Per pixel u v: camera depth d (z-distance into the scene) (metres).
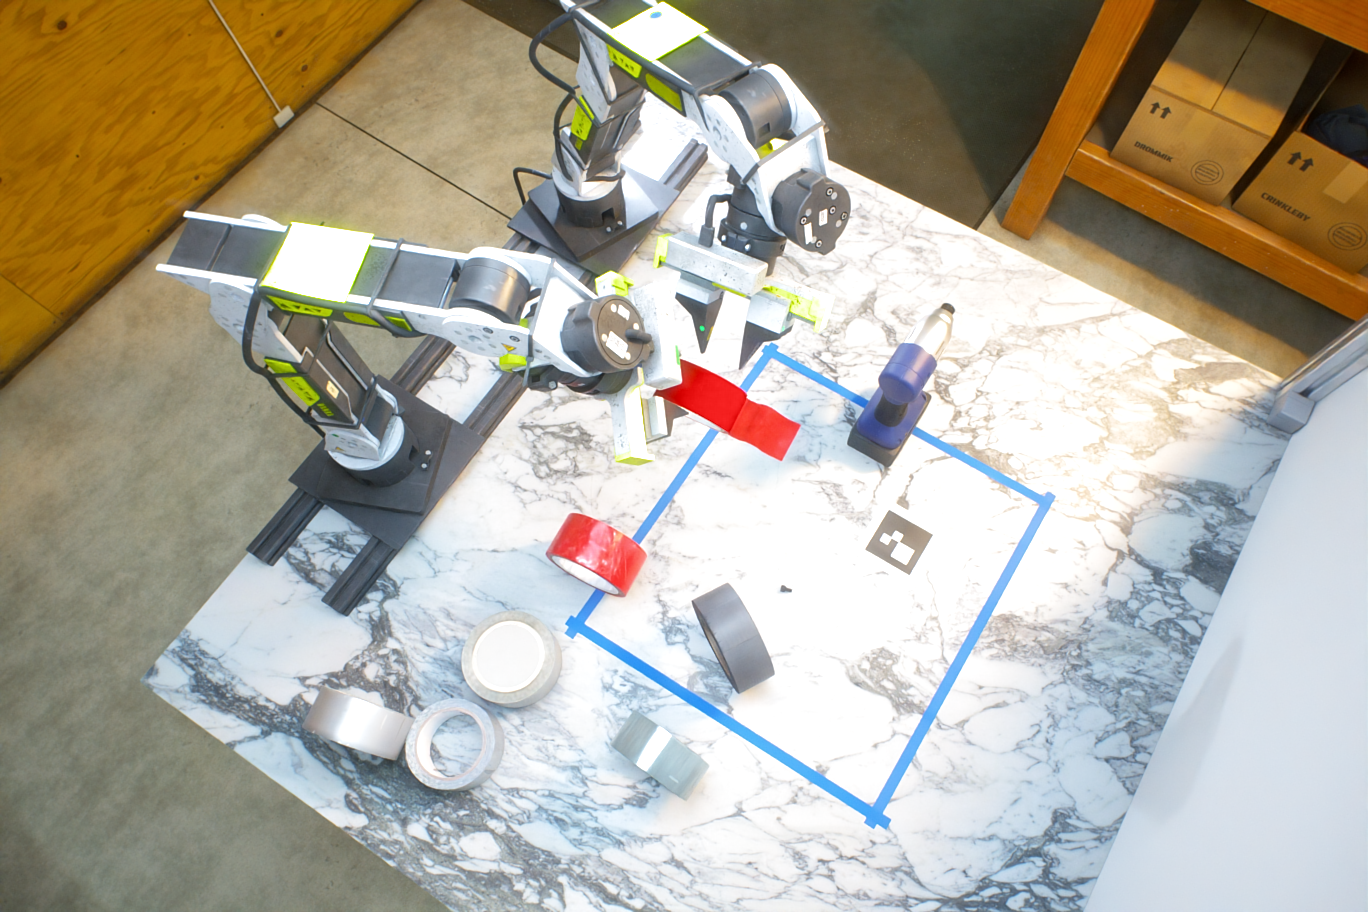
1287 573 0.992
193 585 2.086
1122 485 1.189
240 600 1.137
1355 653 0.778
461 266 0.719
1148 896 0.885
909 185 2.478
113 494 2.167
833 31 2.682
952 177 2.488
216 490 2.170
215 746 1.956
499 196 2.480
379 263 0.712
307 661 1.109
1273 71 1.881
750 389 1.242
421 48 2.674
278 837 1.889
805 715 1.084
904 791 1.052
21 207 2.079
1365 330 1.058
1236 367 1.252
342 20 2.541
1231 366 1.253
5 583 2.089
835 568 1.150
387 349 2.308
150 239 2.404
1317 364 1.148
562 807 1.047
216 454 2.204
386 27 2.686
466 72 2.640
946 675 1.100
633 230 1.288
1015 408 1.230
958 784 1.055
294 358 0.835
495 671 1.055
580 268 1.314
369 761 1.066
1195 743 0.974
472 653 1.062
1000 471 1.197
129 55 2.097
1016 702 1.089
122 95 2.134
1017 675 1.100
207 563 2.105
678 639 1.117
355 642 1.117
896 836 1.035
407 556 1.157
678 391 0.875
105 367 2.292
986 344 1.266
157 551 2.116
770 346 1.266
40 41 1.924
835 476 1.195
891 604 1.133
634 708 1.088
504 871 1.023
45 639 2.041
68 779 1.932
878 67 2.631
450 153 2.534
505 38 2.688
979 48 2.656
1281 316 2.336
